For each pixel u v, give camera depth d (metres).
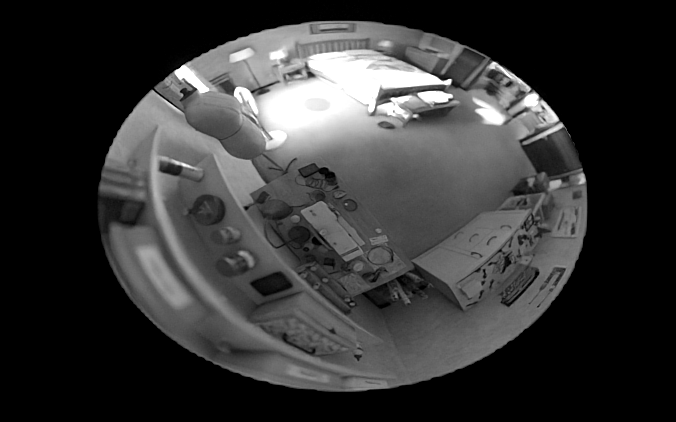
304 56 1.463
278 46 0.893
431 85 1.421
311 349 0.267
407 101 1.463
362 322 0.940
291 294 0.428
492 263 0.895
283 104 2.001
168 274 0.118
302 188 1.115
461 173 1.895
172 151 0.473
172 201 0.395
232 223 0.448
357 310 1.107
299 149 1.919
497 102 2.118
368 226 1.092
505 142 1.968
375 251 1.075
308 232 1.069
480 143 1.948
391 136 1.937
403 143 1.928
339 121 1.958
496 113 2.054
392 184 1.878
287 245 1.128
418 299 1.511
